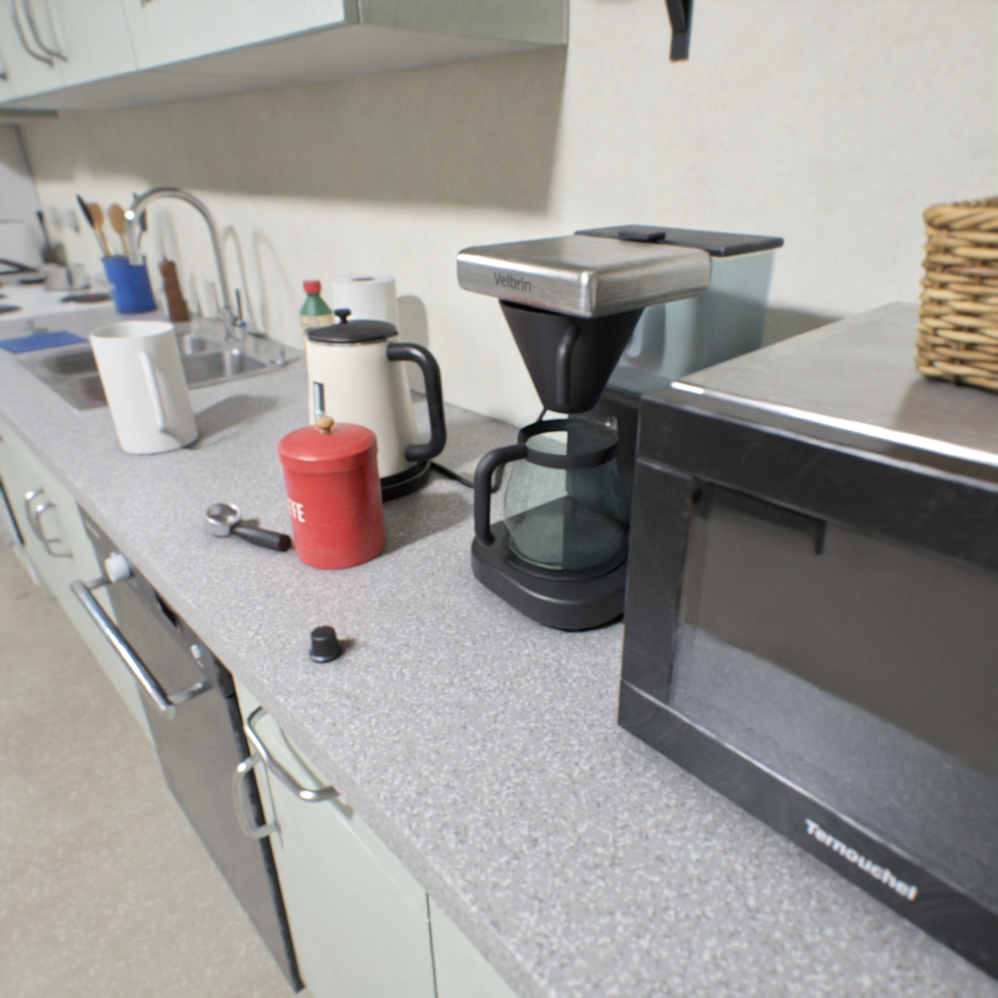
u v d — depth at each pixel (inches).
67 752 70.36
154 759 69.20
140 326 45.51
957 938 15.61
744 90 30.32
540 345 24.21
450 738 22.47
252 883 44.98
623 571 28.19
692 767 20.07
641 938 16.75
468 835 19.30
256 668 25.75
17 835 62.02
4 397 55.74
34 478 64.99
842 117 27.94
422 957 26.35
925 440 14.05
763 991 15.71
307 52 36.47
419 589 30.17
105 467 42.84
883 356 19.44
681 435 16.74
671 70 32.40
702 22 30.76
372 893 28.52
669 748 20.53
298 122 56.06
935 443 13.92
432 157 45.91
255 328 74.11
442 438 36.73
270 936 45.95
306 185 58.10
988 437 14.02
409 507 37.20
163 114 73.99
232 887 51.37
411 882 24.76
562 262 21.91
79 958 52.49
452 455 43.49
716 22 30.33
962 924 15.42
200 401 54.07
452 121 43.58
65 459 44.09
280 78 48.79
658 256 22.74
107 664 68.81
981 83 24.60
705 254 23.74
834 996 15.61
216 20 35.21
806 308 31.20
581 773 21.12
